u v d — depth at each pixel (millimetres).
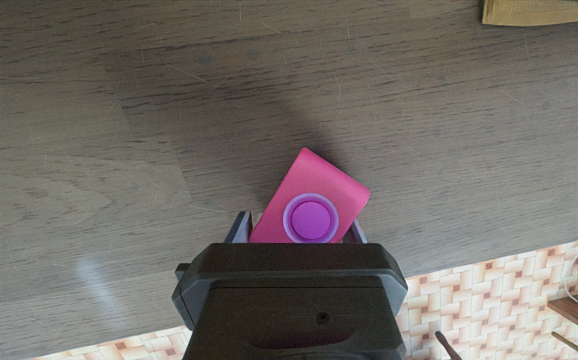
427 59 213
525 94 236
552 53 227
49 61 176
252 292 102
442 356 1551
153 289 245
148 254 233
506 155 254
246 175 222
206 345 82
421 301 1372
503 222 282
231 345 83
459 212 269
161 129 200
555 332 1612
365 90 214
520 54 223
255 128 211
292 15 188
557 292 1514
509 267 1386
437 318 1434
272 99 205
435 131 235
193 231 232
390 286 128
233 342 84
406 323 1410
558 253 1407
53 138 191
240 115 206
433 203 260
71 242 219
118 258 230
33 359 1138
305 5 187
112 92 187
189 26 181
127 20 175
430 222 267
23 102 181
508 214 279
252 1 182
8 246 212
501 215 278
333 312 99
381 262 125
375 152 233
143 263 235
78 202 209
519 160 258
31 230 211
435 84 221
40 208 206
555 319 1593
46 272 224
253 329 89
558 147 260
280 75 200
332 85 208
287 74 201
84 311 242
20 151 191
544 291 1492
